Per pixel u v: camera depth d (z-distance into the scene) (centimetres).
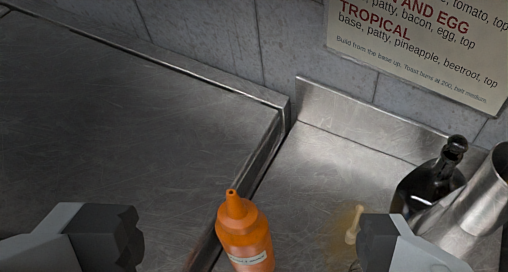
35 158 45.1
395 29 47.8
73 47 53.8
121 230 8.2
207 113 55.6
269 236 43.1
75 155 46.7
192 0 51.1
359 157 66.3
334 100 59.7
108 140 48.9
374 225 10.9
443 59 50.1
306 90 59.1
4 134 45.2
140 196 46.8
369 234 10.8
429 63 51.1
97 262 8.0
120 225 8.2
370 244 10.7
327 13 48.0
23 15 53.7
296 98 61.1
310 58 55.3
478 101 54.8
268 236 42.4
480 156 63.6
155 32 57.4
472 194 59.3
